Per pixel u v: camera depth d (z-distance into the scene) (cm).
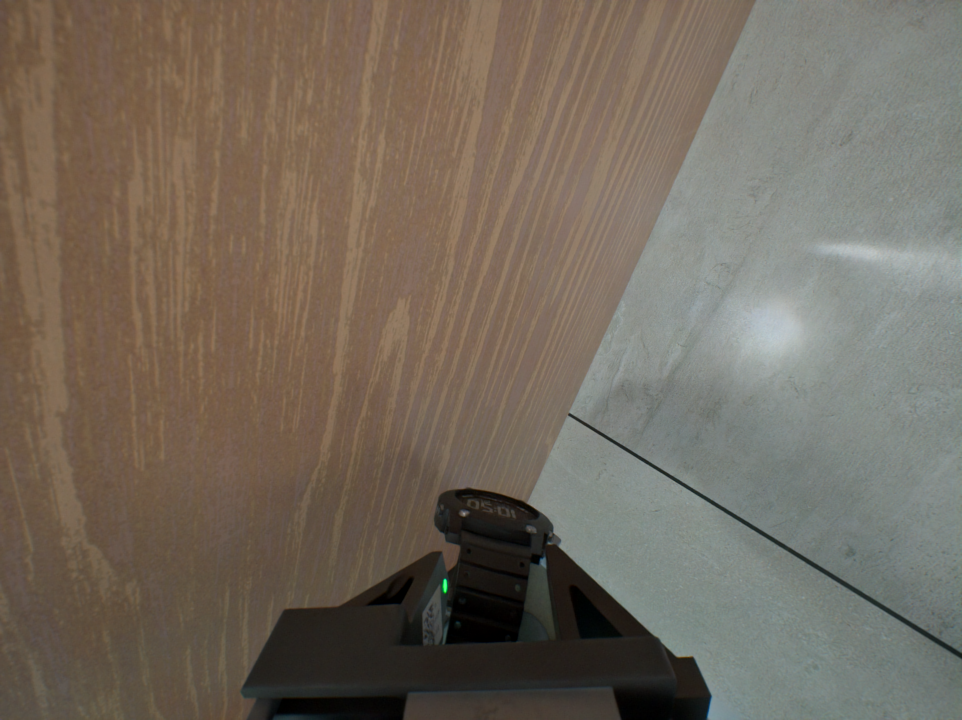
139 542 11.0
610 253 28.5
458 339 18.6
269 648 7.7
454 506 13.6
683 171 31.5
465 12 11.0
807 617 28.8
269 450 13.0
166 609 12.8
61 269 7.2
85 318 7.8
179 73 7.2
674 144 28.1
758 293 29.0
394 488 20.6
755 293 29.1
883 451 25.2
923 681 24.8
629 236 29.9
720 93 29.2
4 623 9.2
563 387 35.3
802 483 28.3
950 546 23.5
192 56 7.2
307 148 9.5
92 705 12.3
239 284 9.8
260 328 10.8
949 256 22.4
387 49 9.8
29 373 7.5
